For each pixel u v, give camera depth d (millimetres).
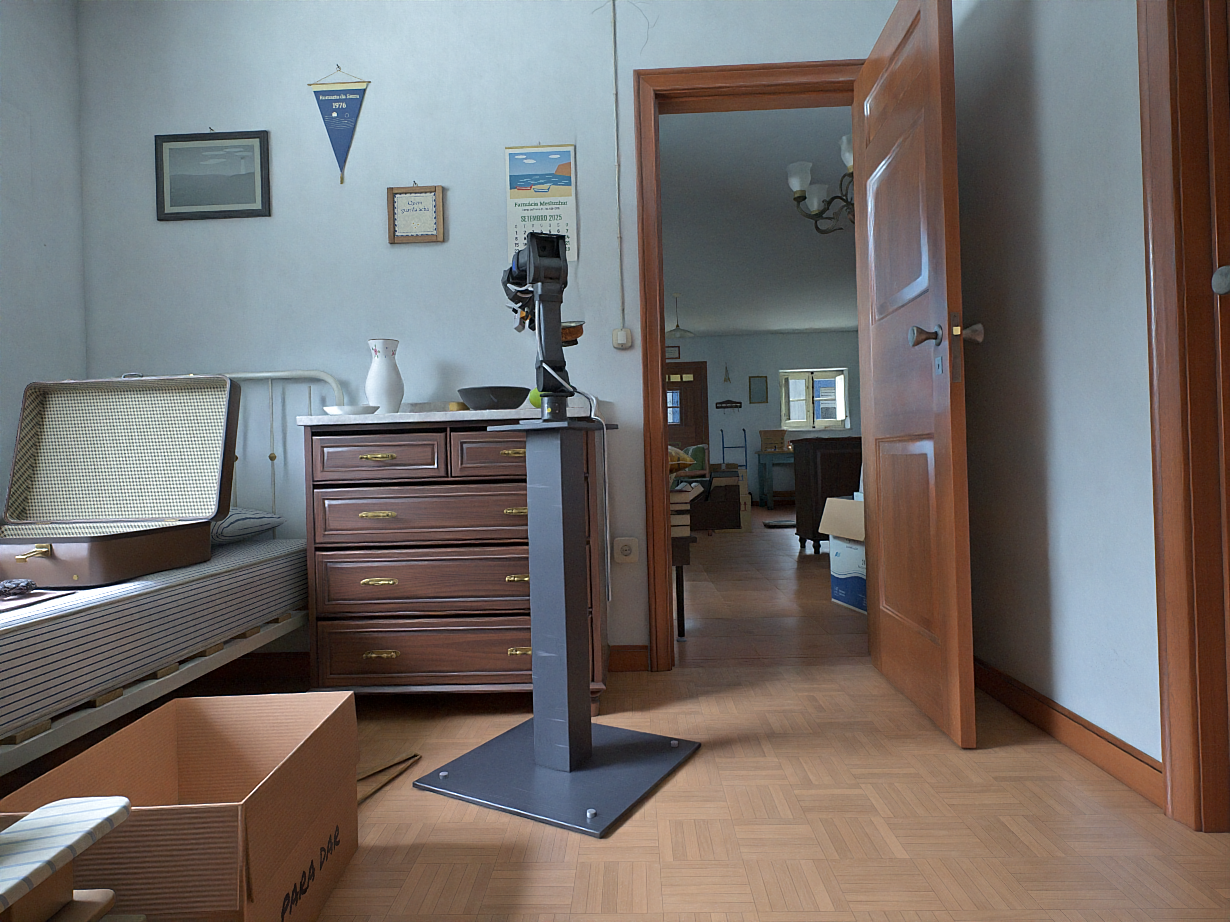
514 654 2014
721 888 1223
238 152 2547
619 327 2510
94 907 829
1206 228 1358
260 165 2541
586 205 2516
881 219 2243
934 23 1785
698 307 8603
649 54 2511
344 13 2548
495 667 2046
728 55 2502
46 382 2032
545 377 1716
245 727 1383
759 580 4248
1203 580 1356
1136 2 1436
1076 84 1667
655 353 2494
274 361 2550
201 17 2565
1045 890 1192
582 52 2519
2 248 2241
